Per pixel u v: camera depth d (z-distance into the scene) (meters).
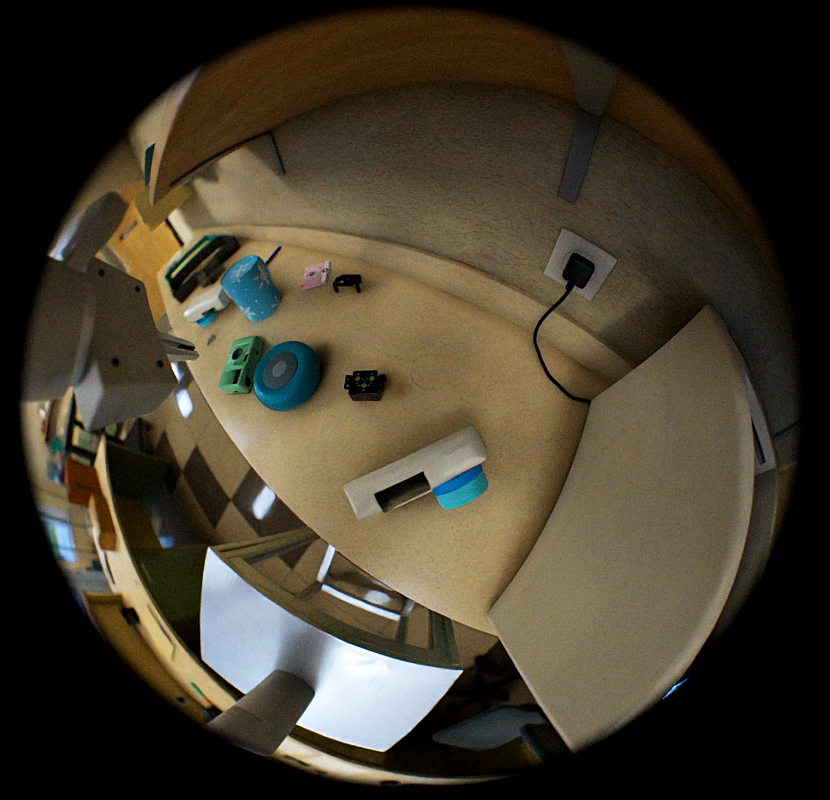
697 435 0.074
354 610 0.835
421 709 0.114
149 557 0.377
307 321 0.401
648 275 0.156
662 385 0.138
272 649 0.164
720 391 0.056
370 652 0.181
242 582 0.218
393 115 0.148
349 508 0.272
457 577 0.230
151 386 0.082
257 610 0.199
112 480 0.548
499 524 0.255
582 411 0.308
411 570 0.237
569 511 0.208
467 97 0.095
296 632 0.189
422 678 0.155
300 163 0.273
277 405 0.294
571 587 0.120
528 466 0.283
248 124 0.085
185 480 1.106
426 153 0.197
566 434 0.296
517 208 0.214
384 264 0.439
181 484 1.090
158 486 1.033
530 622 0.125
